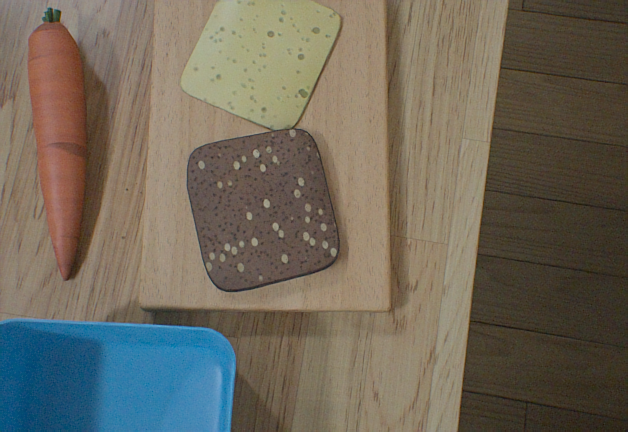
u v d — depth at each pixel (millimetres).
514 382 1288
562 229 1348
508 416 1276
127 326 352
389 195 434
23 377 392
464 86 449
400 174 437
